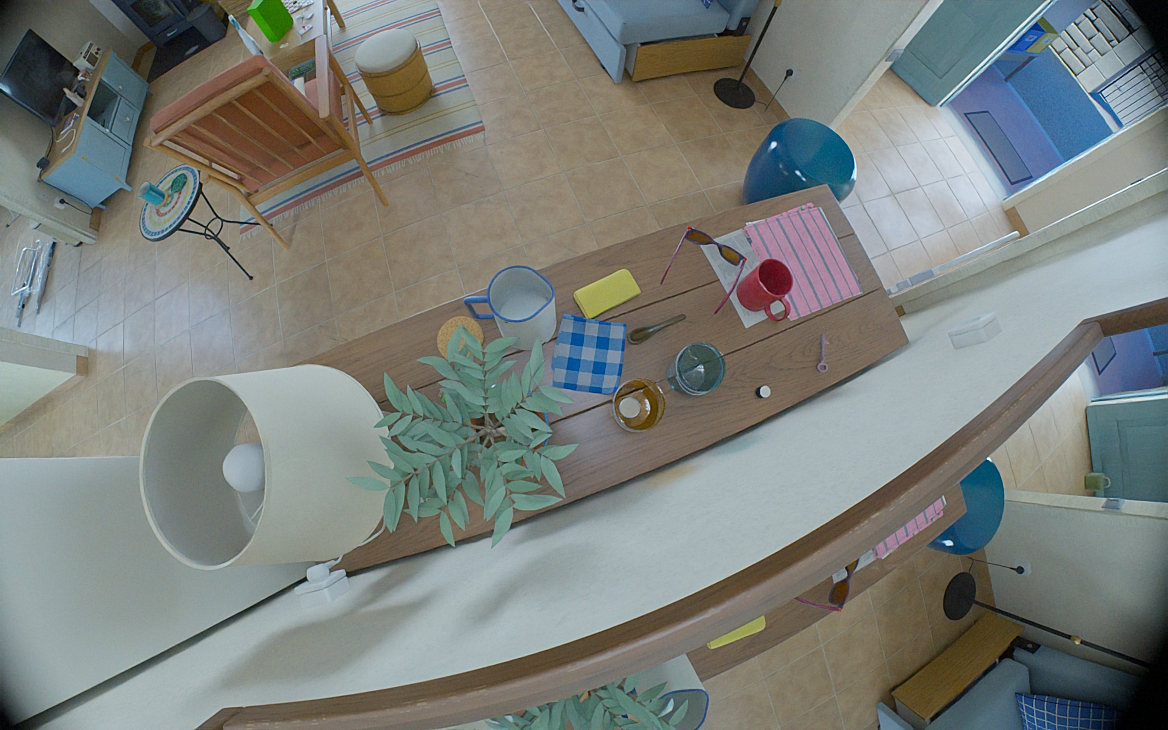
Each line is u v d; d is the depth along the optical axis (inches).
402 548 25.09
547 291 24.24
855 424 16.92
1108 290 11.76
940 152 74.67
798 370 27.88
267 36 57.60
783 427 23.89
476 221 67.79
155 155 74.75
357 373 27.76
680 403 27.37
